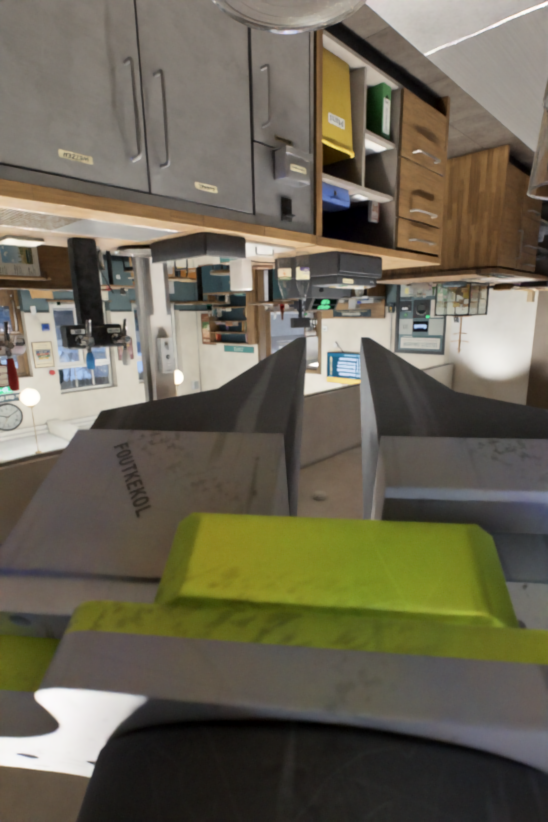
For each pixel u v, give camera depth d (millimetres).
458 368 6331
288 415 83
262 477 69
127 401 9867
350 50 1937
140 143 1256
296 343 126
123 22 1218
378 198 2324
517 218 3743
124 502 66
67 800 1319
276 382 99
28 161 1101
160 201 1372
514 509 66
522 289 4830
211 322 10170
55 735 50
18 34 1049
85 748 53
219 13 1428
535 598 53
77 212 1231
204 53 1409
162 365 2838
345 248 2079
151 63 1290
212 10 1408
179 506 65
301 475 3939
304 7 289
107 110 1220
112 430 79
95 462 73
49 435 8477
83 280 1648
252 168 1627
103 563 59
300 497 3471
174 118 1367
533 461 68
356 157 2151
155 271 2761
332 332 8226
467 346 6191
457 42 514
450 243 3778
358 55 1981
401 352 7342
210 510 64
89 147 1200
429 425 79
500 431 77
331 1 284
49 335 8490
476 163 3534
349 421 4602
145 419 85
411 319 7133
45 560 60
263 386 97
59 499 67
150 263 2729
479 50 531
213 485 68
